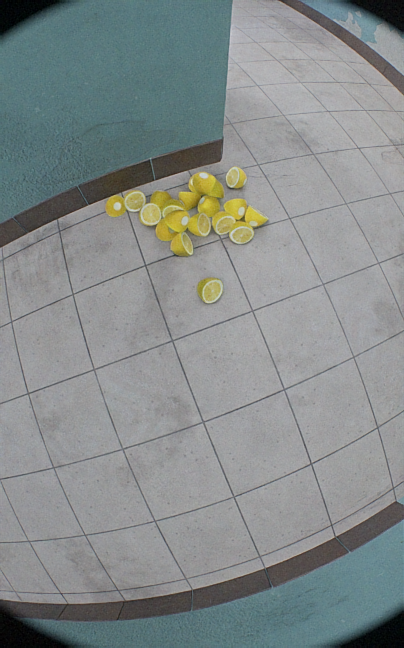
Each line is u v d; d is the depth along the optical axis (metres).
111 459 0.672
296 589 0.473
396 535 0.494
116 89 0.475
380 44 0.866
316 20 1.100
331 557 0.539
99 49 0.364
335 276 0.765
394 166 0.856
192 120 0.640
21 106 0.407
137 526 0.636
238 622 0.414
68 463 0.667
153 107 0.560
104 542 0.623
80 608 0.538
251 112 0.888
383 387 0.706
